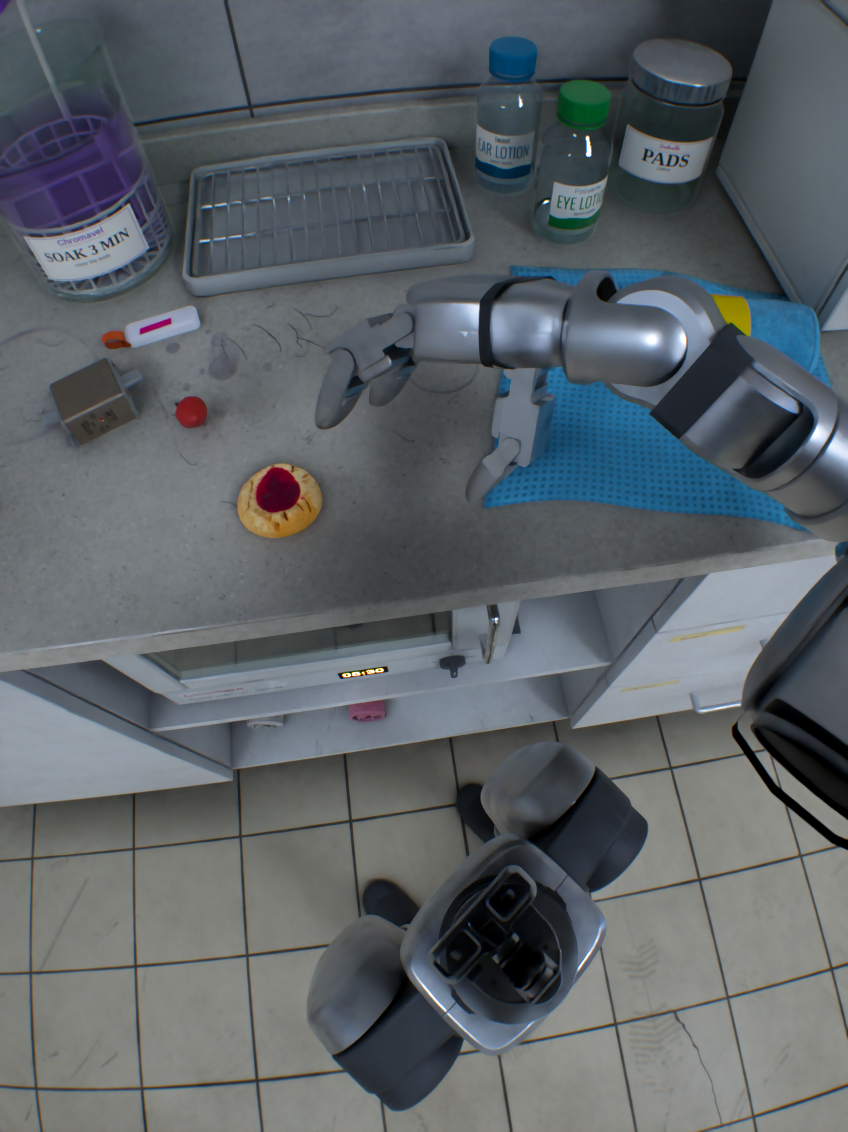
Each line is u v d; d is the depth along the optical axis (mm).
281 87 565
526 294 305
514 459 364
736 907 1117
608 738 1249
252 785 1206
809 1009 1038
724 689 1045
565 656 843
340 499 456
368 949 509
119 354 515
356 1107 980
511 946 367
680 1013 1043
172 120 573
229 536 443
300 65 550
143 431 481
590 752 1237
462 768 1223
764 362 278
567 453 471
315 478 464
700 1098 982
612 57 581
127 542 441
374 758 1230
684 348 283
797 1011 1038
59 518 449
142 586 426
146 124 570
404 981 495
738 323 455
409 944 441
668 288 281
